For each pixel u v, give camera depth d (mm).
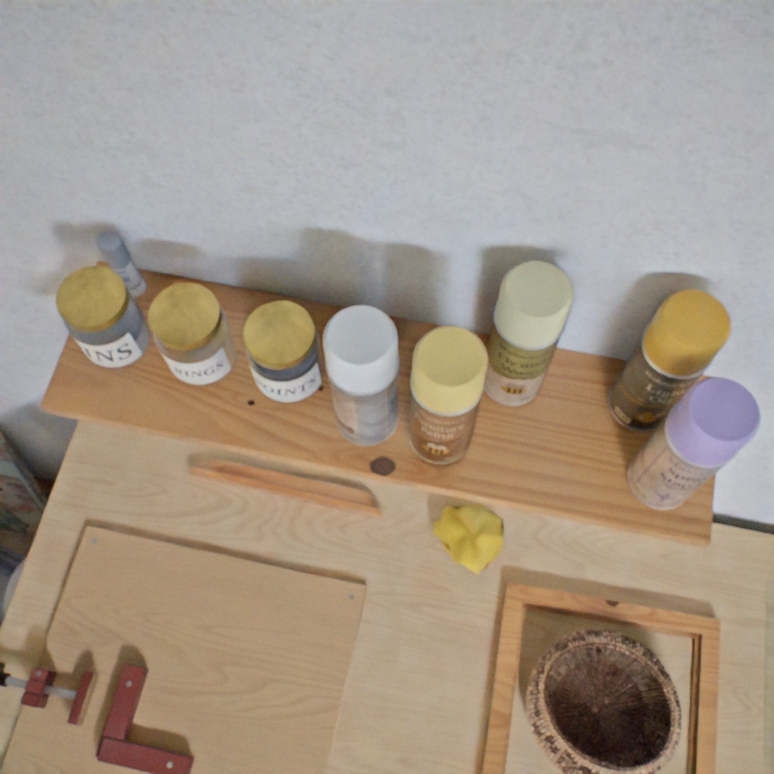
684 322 738
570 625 1239
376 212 780
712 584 1260
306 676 1203
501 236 773
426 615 1245
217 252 910
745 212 674
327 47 608
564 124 628
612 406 903
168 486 1320
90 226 916
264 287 959
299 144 714
